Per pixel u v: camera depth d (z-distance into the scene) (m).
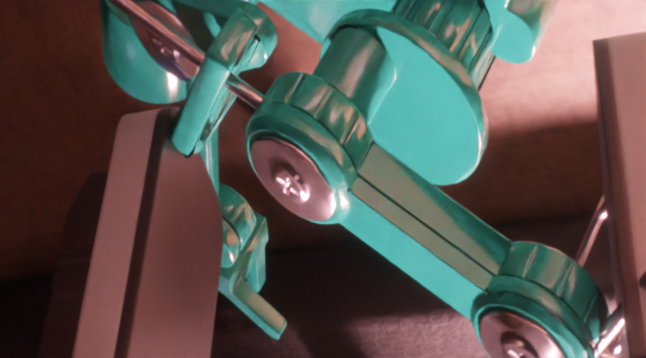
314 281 0.282
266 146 0.118
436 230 0.117
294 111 0.116
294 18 0.155
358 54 0.123
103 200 0.129
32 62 0.279
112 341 0.117
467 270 0.115
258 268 0.191
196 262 0.139
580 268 0.113
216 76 0.119
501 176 0.255
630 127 0.116
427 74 0.123
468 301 0.118
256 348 0.295
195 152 0.135
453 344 0.265
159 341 0.124
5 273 0.360
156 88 0.183
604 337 0.113
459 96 0.123
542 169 0.249
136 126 0.134
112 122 0.286
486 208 0.264
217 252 0.147
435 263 0.116
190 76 0.143
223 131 0.275
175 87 0.184
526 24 0.130
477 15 0.132
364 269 0.275
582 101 0.231
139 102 0.277
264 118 0.117
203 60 0.118
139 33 0.143
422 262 0.118
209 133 0.135
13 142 0.306
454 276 0.116
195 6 0.133
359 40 0.124
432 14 0.129
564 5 0.215
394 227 0.116
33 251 0.344
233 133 0.274
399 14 0.130
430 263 0.117
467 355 0.267
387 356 0.278
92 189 0.136
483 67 0.143
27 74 0.283
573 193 0.251
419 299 0.262
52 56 0.275
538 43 0.132
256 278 0.193
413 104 0.128
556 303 0.111
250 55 0.133
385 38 0.123
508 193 0.258
